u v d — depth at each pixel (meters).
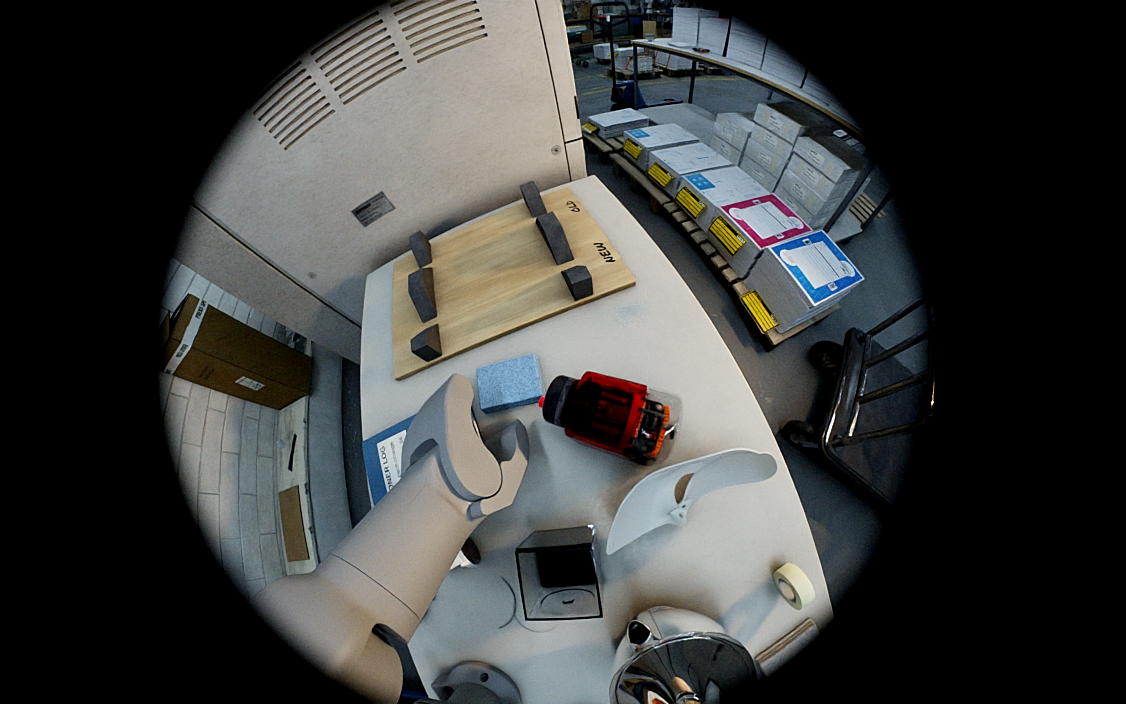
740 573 0.217
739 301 1.240
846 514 0.714
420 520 0.131
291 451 1.097
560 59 0.314
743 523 0.240
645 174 1.598
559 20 0.250
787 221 0.957
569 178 0.551
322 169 0.337
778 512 0.233
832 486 0.789
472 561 0.254
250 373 0.885
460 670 0.212
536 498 0.307
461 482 0.161
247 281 0.426
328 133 0.291
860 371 0.669
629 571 0.250
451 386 0.220
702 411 0.304
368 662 0.061
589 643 0.220
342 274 0.555
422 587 0.105
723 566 0.226
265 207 0.330
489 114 0.376
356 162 0.359
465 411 0.208
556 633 0.232
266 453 1.056
